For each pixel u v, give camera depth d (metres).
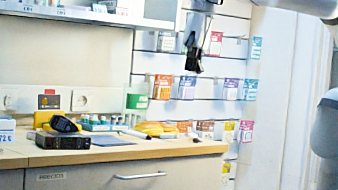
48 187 1.425
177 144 1.747
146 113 2.065
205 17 1.596
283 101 2.507
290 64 2.492
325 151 1.458
